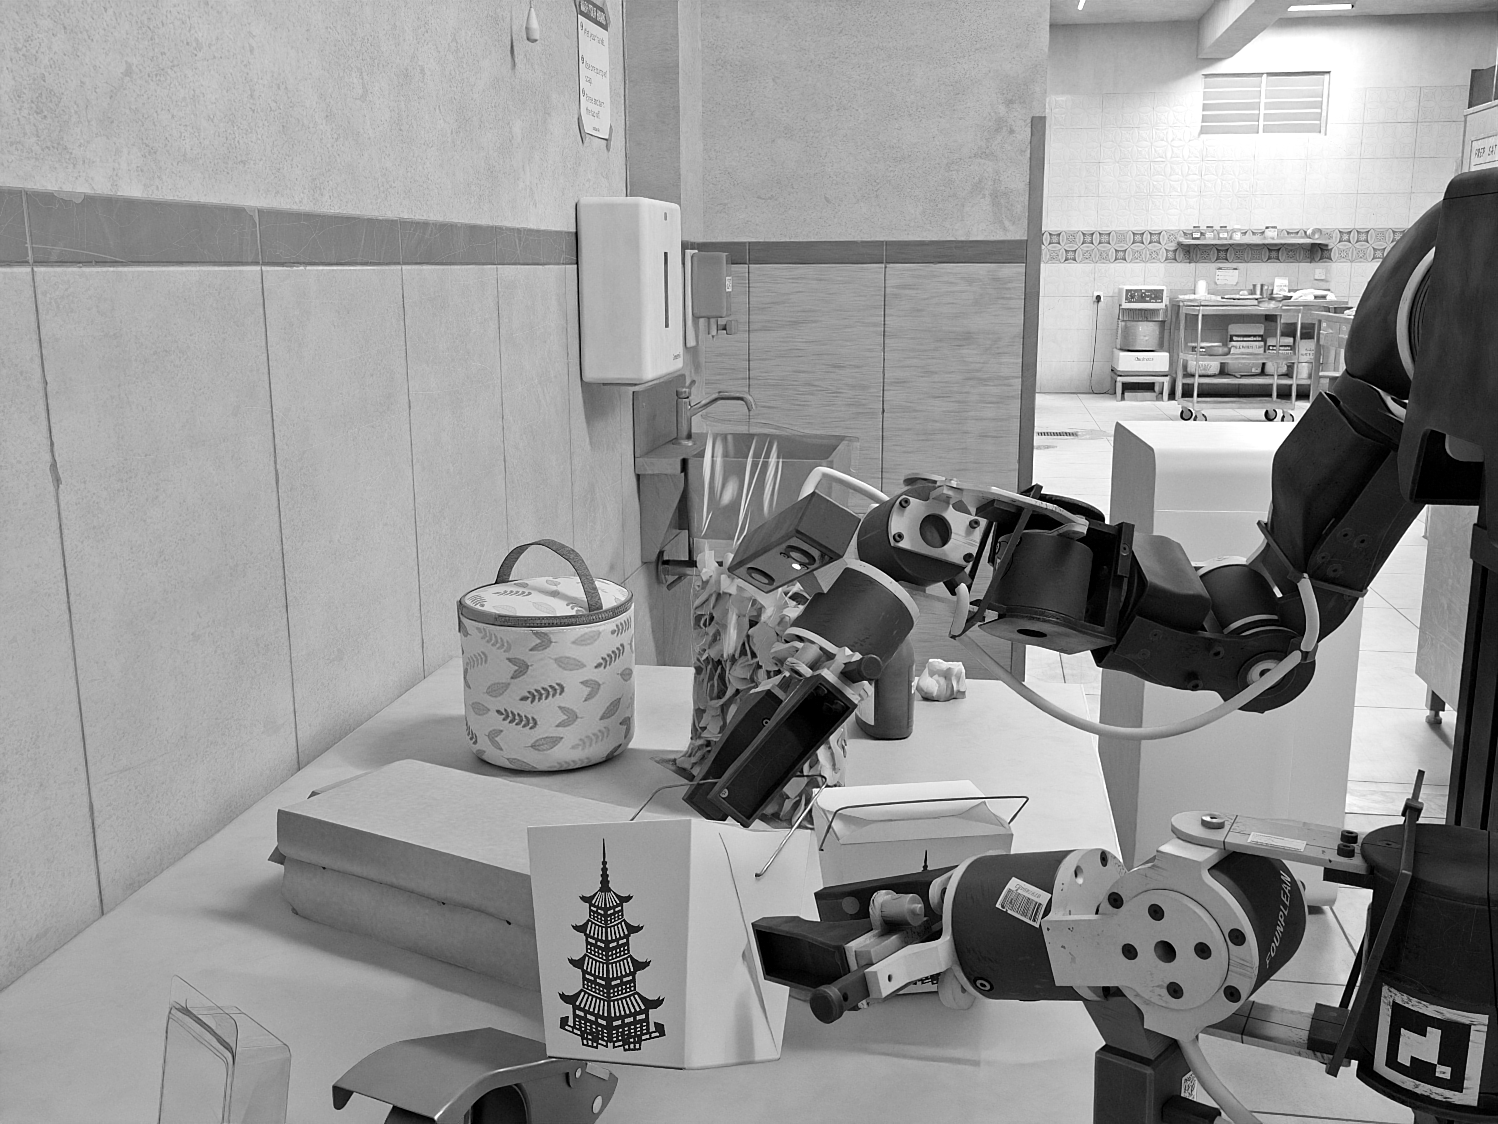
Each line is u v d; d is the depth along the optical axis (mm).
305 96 1276
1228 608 831
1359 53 12201
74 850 980
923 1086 779
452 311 1643
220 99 1136
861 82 2956
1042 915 514
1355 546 780
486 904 887
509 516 1864
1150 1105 500
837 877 851
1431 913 435
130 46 1015
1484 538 631
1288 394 12881
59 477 952
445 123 1605
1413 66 12154
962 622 790
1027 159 2934
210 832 1154
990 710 1435
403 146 1492
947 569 784
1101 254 12893
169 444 1079
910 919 541
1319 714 2522
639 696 1487
